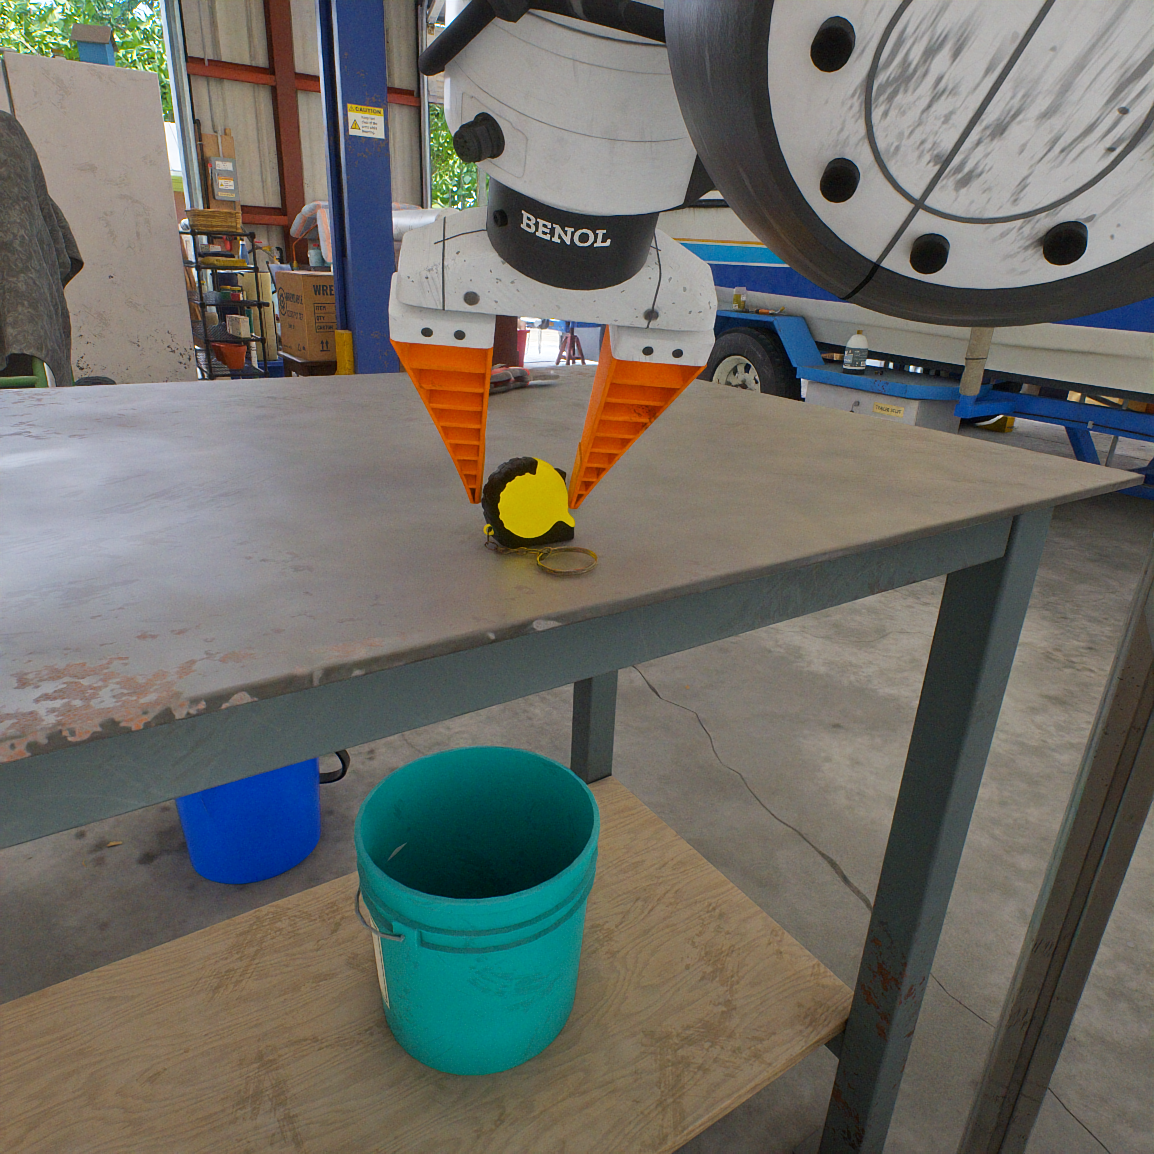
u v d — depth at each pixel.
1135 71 0.088
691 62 0.120
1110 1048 1.096
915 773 0.732
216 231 4.001
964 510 0.502
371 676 0.347
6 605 0.319
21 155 2.661
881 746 1.767
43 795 0.288
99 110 3.693
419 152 7.853
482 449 0.369
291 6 6.886
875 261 0.118
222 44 6.705
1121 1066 1.072
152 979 0.883
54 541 0.387
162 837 1.407
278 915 0.975
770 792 1.597
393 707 0.358
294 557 0.380
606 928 0.977
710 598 0.452
